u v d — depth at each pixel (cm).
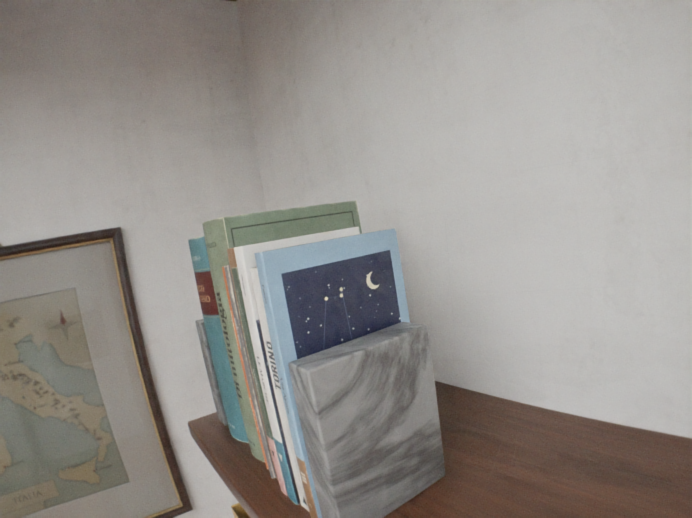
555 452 31.9
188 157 78.9
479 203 43.4
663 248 28.5
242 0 82.1
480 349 46.8
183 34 77.8
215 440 45.3
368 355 27.8
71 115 65.3
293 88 70.5
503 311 43.2
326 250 29.8
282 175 79.6
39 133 62.0
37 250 60.8
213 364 46.3
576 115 32.6
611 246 32.3
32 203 61.5
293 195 77.3
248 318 31.2
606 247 32.7
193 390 77.9
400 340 29.6
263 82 79.7
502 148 39.7
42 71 61.7
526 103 36.4
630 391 32.3
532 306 40.1
